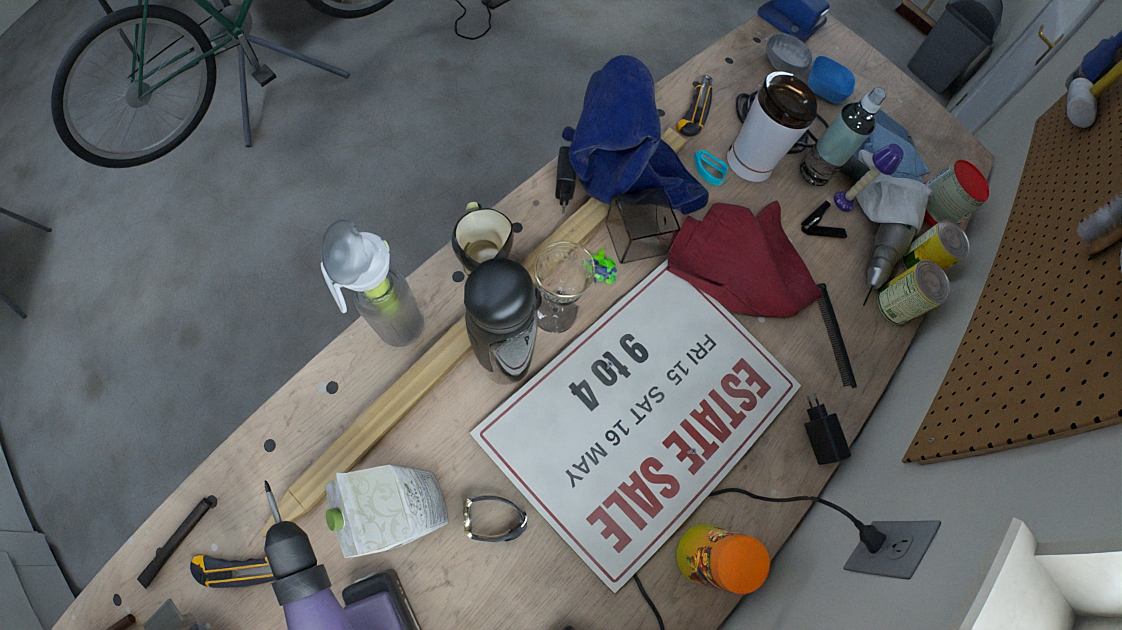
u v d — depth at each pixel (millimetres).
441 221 1742
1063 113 663
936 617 318
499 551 604
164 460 1373
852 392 715
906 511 472
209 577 534
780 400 688
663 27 2202
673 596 600
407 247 1697
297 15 2079
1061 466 301
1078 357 334
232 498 590
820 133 891
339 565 578
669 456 650
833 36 1014
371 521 389
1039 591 260
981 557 322
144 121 1816
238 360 1511
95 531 1253
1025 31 1472
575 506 619
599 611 588
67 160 1723
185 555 555
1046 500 294
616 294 736
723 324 722
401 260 1679
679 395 680
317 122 1856
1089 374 306
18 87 1881
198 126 1819
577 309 723
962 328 646
